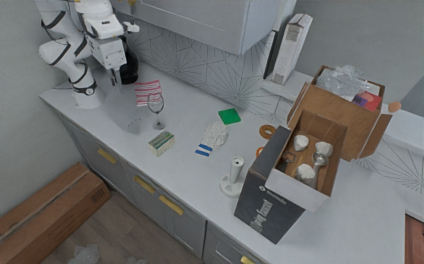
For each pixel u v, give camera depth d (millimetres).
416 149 905
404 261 865
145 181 1190
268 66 1110
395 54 1841
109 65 643
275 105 1221
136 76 1519
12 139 1344
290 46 997
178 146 1138
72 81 1176
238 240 843
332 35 2018
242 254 983
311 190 534
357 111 927
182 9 829
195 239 1277
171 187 975
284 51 1024
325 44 2093
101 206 1802
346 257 825
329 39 2050
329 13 1936
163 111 1315
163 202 1132
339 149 650
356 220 927
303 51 2244
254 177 670
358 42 1936
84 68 1166
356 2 1793
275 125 1295
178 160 1078
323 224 905
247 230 868
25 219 1456
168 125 1238
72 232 1644
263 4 792
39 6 912
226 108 1372
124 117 1259
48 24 953
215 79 1367
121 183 1570
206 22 802
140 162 1055
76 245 1600
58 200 1555
